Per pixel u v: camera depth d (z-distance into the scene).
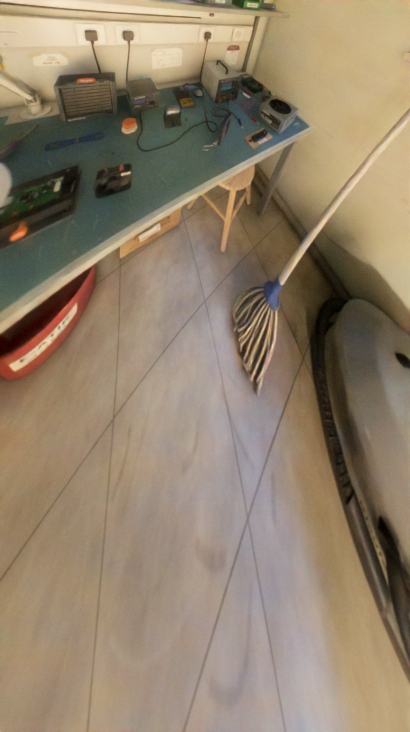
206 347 0.902
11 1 0.467
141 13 0.620
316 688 0.695
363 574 0.765
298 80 1.166
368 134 0.885
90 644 0.671
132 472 0.758
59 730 0.642
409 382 0.691
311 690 0.693
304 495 0.792
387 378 0.693
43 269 0.423
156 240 1.120
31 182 0.508
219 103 0.980
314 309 1.050
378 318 0.785
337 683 0.703
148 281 1.002
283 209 1.371
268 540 0.748
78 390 0.820
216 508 0.752
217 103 0.977
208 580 0.712
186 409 0.820
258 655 0.692
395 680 0.723
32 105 0.704
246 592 0.715
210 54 1.137
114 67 0.861
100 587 0.693
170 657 0.675
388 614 0.709
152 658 0.672
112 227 0.479
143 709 0.655
